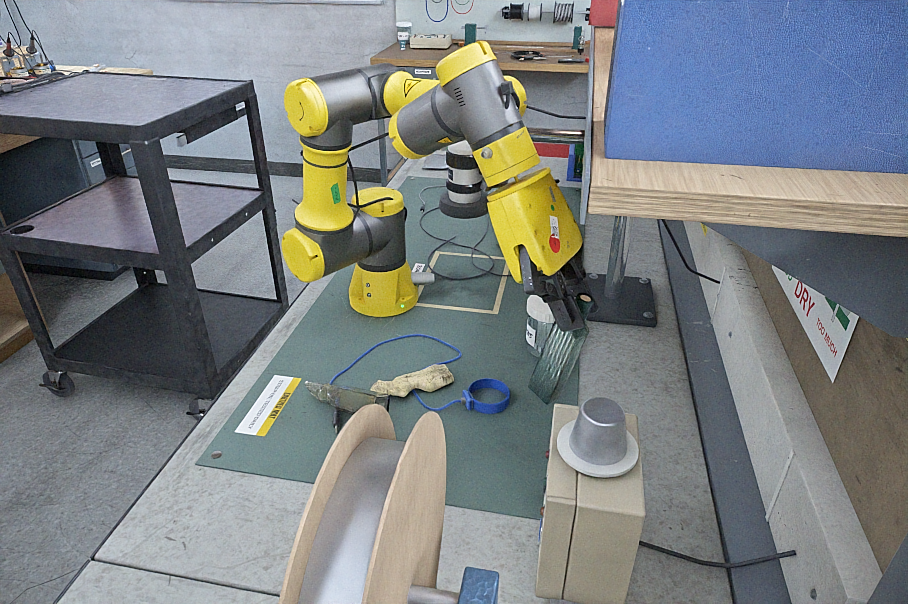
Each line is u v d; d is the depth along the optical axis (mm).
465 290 1200
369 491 316
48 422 2206
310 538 293
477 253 1333
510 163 647
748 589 661
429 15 3578
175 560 699
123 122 1661
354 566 290
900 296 494
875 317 507
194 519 747
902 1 382
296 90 822
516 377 971
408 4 3570
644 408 913
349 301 1167
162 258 1816
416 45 3448
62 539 1788
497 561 696
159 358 2198
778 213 404
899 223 392
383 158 3546
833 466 662
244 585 674
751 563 665
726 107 430
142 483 1965
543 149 3686
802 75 412
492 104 635
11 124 1713
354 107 858
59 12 4039
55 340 2638
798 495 656
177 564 695
